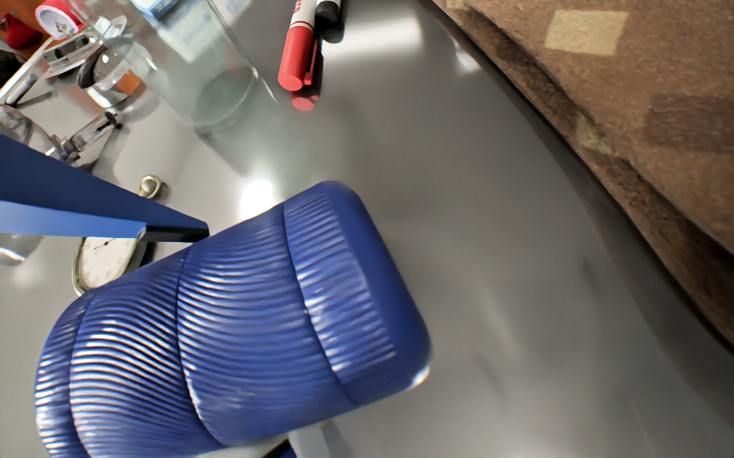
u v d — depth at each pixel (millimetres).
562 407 55
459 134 115
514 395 62
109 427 66
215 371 63
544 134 99
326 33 204
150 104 257
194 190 166
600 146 83
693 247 56
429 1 175
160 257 146
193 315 71
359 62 170
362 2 207
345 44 187
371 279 60
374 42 175
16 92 459
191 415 62
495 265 83
